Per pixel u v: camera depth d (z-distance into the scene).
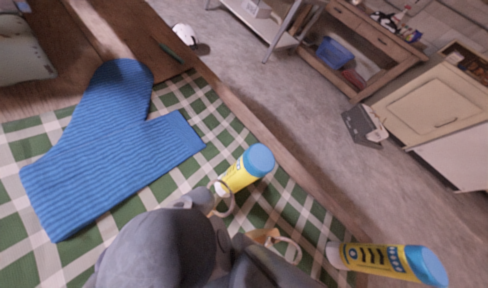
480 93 1.468
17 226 0.122
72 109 0.184
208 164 0.208
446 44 1.851
